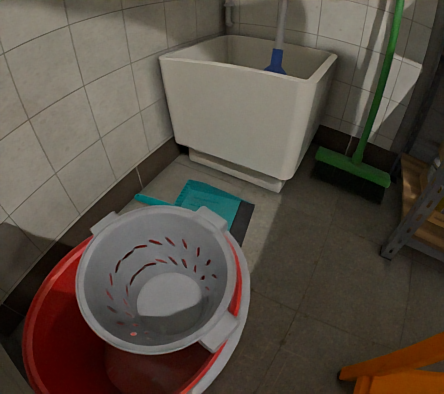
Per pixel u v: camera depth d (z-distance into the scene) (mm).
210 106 629
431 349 190
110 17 424
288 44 734
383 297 543
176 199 718
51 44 343
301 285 586
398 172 834
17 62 299
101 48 451
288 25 703
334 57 644
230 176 853
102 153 601
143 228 388
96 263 334
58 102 424
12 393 232
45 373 239
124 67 538
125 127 637
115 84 540
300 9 639
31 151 411
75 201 574
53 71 378
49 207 503
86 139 536
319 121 828
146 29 531
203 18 691
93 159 581
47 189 482
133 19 479
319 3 592
